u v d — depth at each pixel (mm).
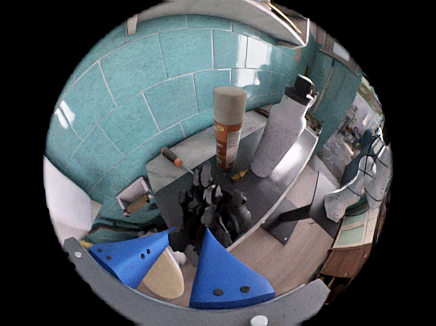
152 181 292
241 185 281
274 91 486
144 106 202
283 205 986
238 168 308
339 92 327
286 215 789
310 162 1282
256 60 256
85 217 104
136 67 107
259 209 246
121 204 310
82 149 110
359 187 149
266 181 284
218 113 151
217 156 263
